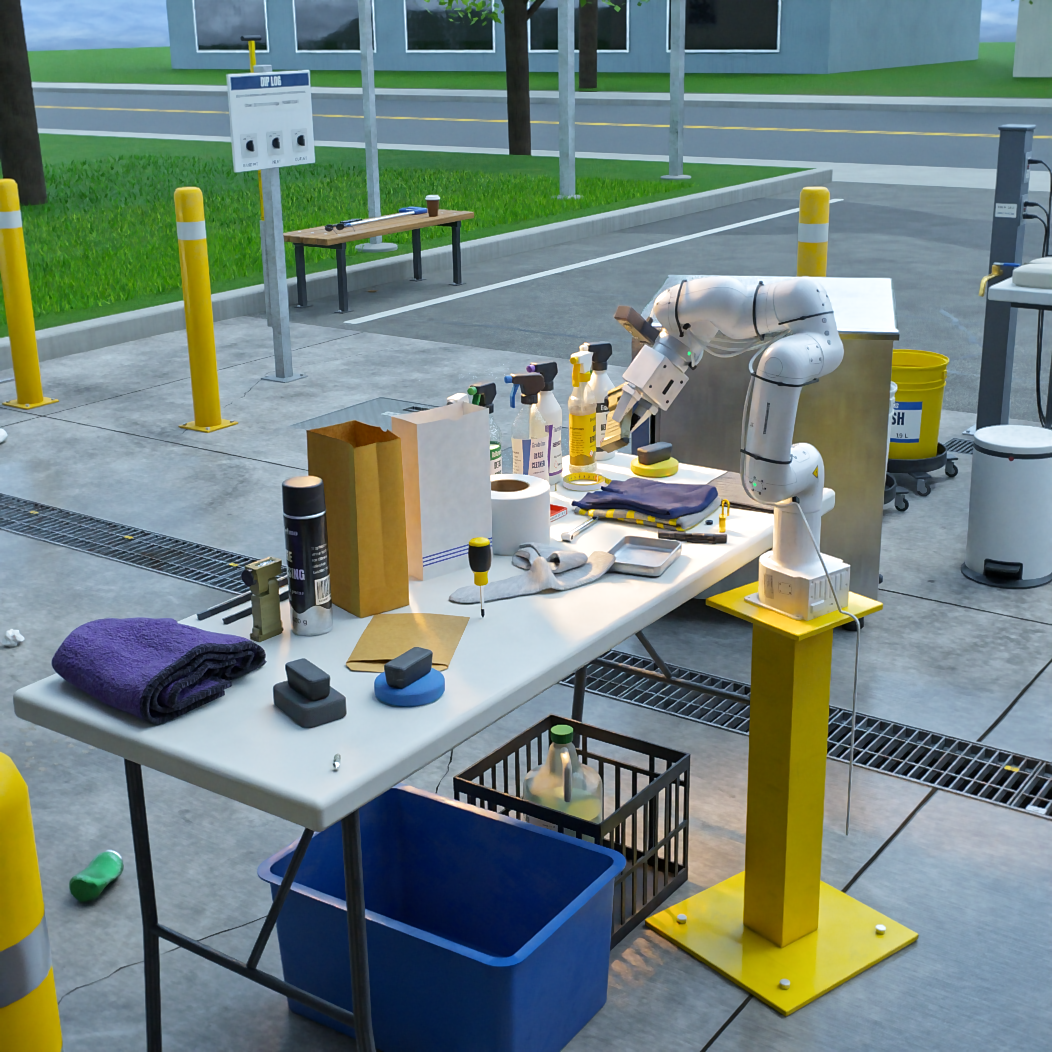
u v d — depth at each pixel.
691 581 2.550
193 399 6.378
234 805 3.326
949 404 6.584
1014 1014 2.594
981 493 4.502
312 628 2.325
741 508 2.888
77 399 6.936
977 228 11.805
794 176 14.536
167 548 4.969
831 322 2.435
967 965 2.729
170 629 2.144
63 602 4.515
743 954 2.749
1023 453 4.390
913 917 2.877
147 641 2.138
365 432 2.456
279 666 2.223
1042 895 2.943
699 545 2.697
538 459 2.933
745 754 3.522
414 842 2.821
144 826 2.297
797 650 2.580
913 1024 2.572
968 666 3.968
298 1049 2.535
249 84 6.714
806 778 2.685
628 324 2.638
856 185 14.833
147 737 2.011
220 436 6.278
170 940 2.326
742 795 3.336
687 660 4.038
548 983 2.424
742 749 3.546
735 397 4.022
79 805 3.338
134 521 5.240
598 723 3.688
